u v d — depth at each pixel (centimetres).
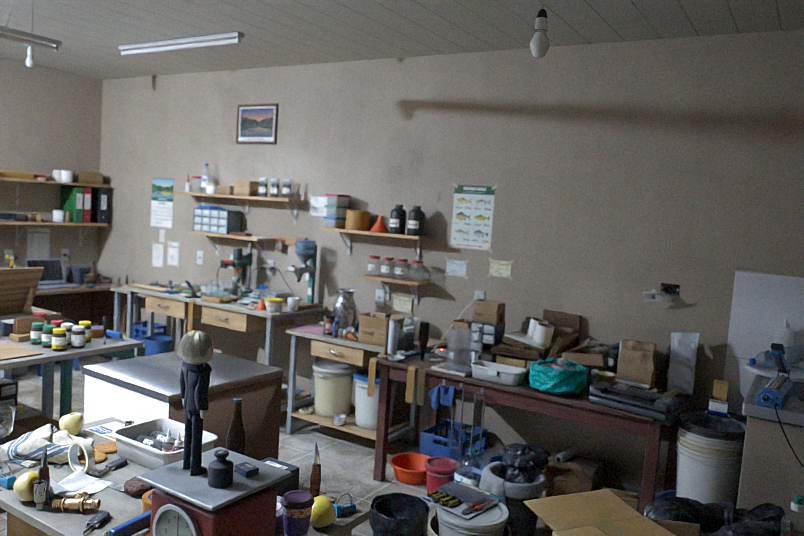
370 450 451.7
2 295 386.2
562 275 411.8
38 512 172.0
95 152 649.9
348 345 436.5
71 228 637.1
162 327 597.9
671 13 329.3
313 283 507.9
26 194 597.5
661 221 379.8
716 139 362.9
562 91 407.3
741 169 357.0
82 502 172.6
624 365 364.0
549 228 415.1
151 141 613.1
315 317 507.6
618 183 391.7
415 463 419.9
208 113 571.9
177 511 144.8
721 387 341.1
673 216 376.2
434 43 421.4
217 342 576.7
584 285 404.7
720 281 364.6
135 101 623.1
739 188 357.9
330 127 502.7
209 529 141.5
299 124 518.7
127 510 176.6
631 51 384.8
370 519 306.9
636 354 361.2
